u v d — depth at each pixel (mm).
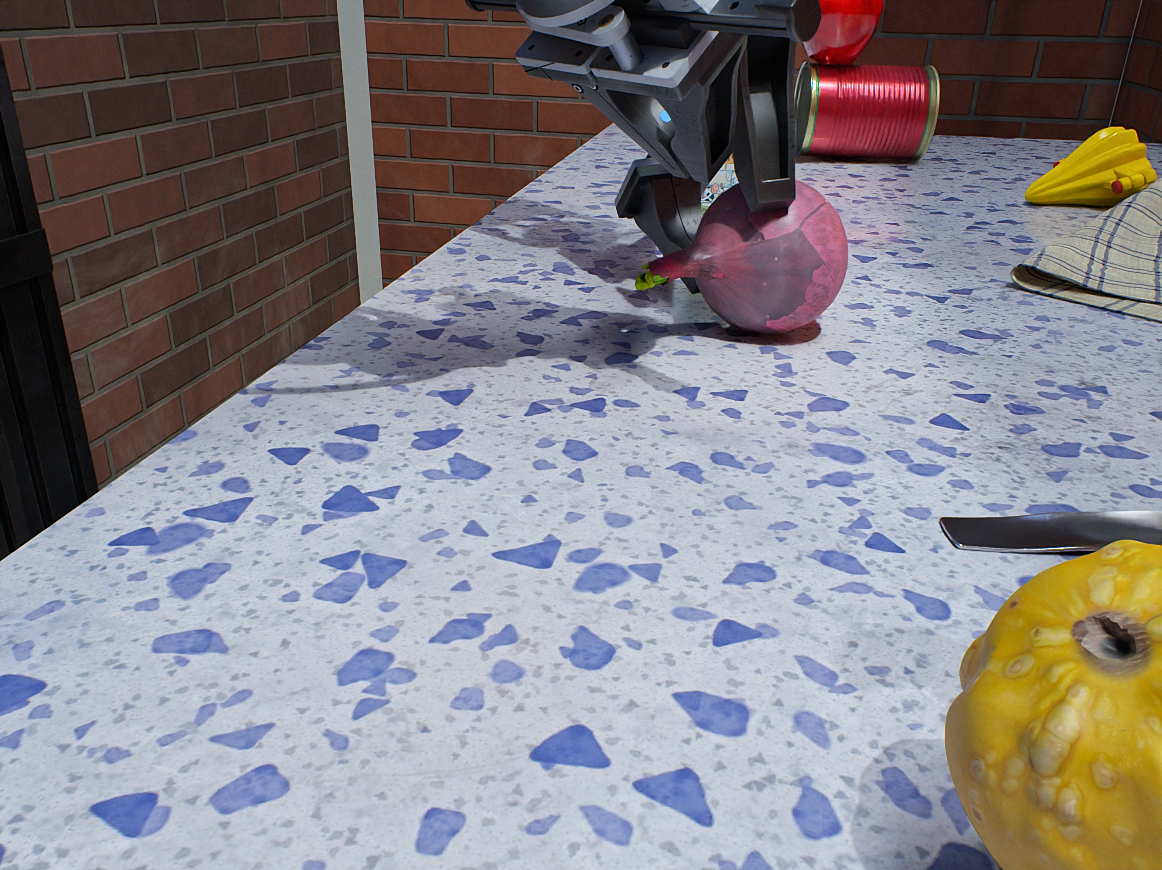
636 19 336
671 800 197
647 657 238
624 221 677
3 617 248
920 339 460
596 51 355
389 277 2743
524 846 185
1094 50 2148
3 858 181
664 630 248
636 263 576
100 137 1688
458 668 233
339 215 2602
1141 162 723
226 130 2050
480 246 604
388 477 321
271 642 240
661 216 510
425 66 2480
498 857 183
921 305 510
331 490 312
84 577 265
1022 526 298
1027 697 147
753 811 195
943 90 2243
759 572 274
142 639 241
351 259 2703
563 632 246
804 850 186
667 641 244
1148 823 133
